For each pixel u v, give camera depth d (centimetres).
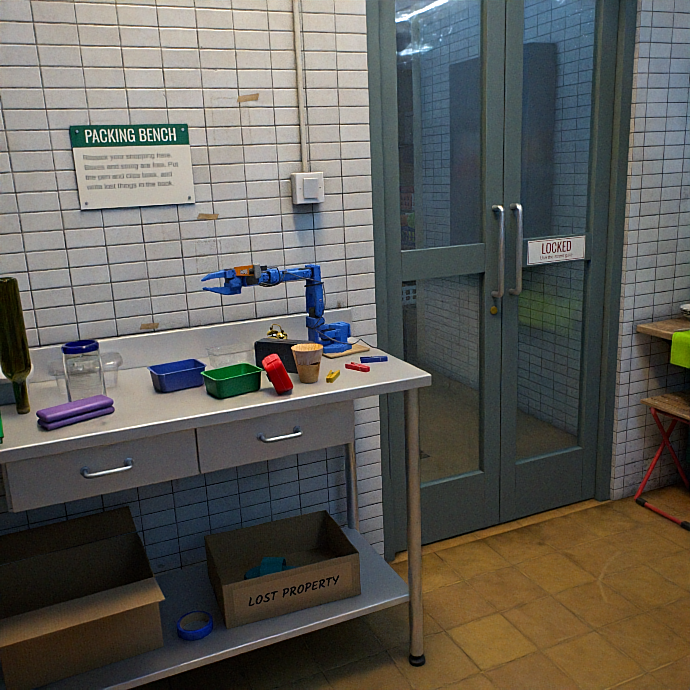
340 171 210.8
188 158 191.9
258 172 200.9
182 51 186.1
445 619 218.3
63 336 189.3
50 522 198.5
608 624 212.6
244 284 180.8
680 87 256.0
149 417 154.9
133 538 194.8
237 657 205.6
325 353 198.1
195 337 200.5
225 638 179.6
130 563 195.9
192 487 213.3
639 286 268.8
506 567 244.6
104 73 179.8
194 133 191.7
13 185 176.9
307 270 190.3
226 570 208.8
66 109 178.1
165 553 214.4
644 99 250.6
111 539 192.1
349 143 210.0
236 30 190.4
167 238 194.7
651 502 285.6
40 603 187.4
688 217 271.3
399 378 174.8
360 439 233.5
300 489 228.5
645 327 266.2
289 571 185.6
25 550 186.7
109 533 193.9
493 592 230.8
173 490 211.1
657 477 295.8
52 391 177.5
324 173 208.9
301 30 197.3
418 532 188.8
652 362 280.2
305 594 188.8
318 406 169.1
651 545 254.3
